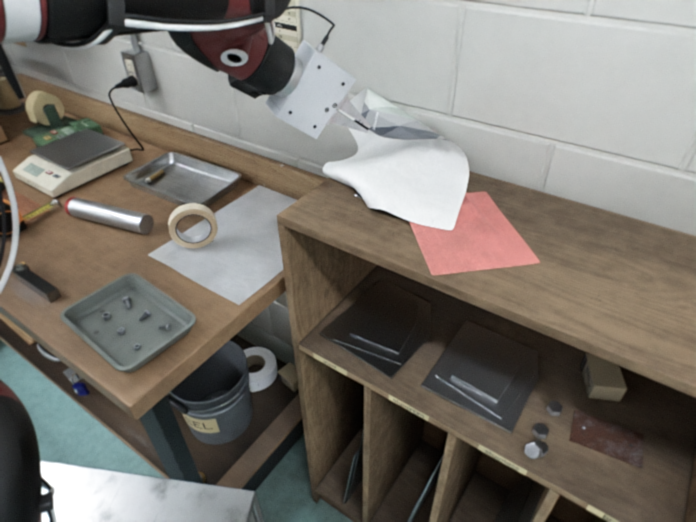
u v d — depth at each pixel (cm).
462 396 97.2
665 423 92.6
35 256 116.1
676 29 69.2
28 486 46.4
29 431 48.5
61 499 75.9
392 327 110.8
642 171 81.3
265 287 106.2
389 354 105.6
